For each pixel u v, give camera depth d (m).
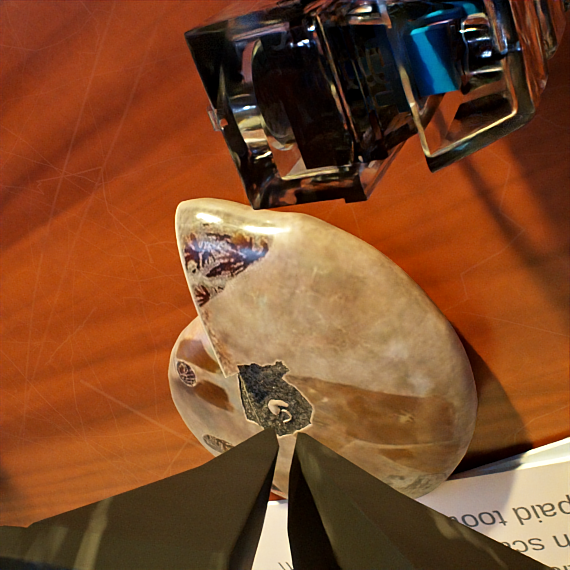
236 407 0.192
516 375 0.179
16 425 0.270
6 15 0.177
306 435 0.159
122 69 0.173
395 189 0.165
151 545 0.085
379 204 0.168
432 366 0.166
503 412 0.186
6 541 0.081
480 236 0.163
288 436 0.190
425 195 0.163
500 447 0.193
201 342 0.188
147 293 0.209
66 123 0.188
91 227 0.204
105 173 0.192
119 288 0.212
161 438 0.241
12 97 0.190
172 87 0.171
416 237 0.169
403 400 0.171
